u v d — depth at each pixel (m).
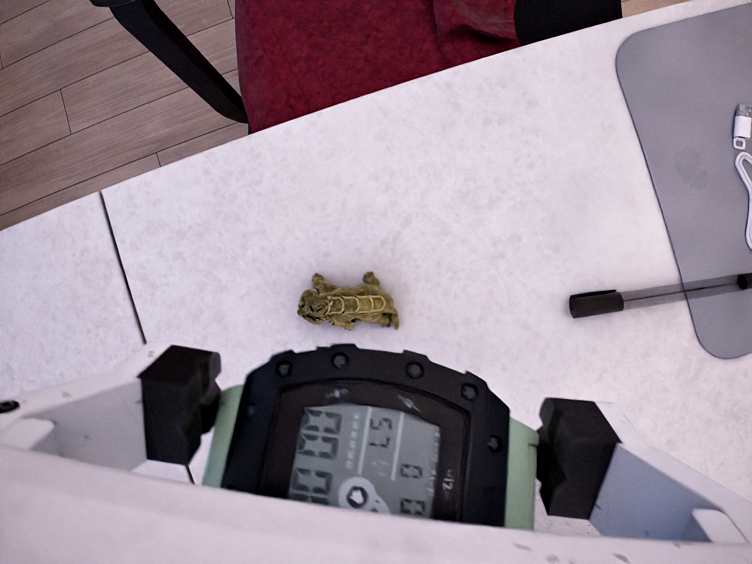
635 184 0.326
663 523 0.071
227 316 0.342
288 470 0.081
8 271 0.350
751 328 0.322
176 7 1.085
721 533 0.057
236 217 0.340
